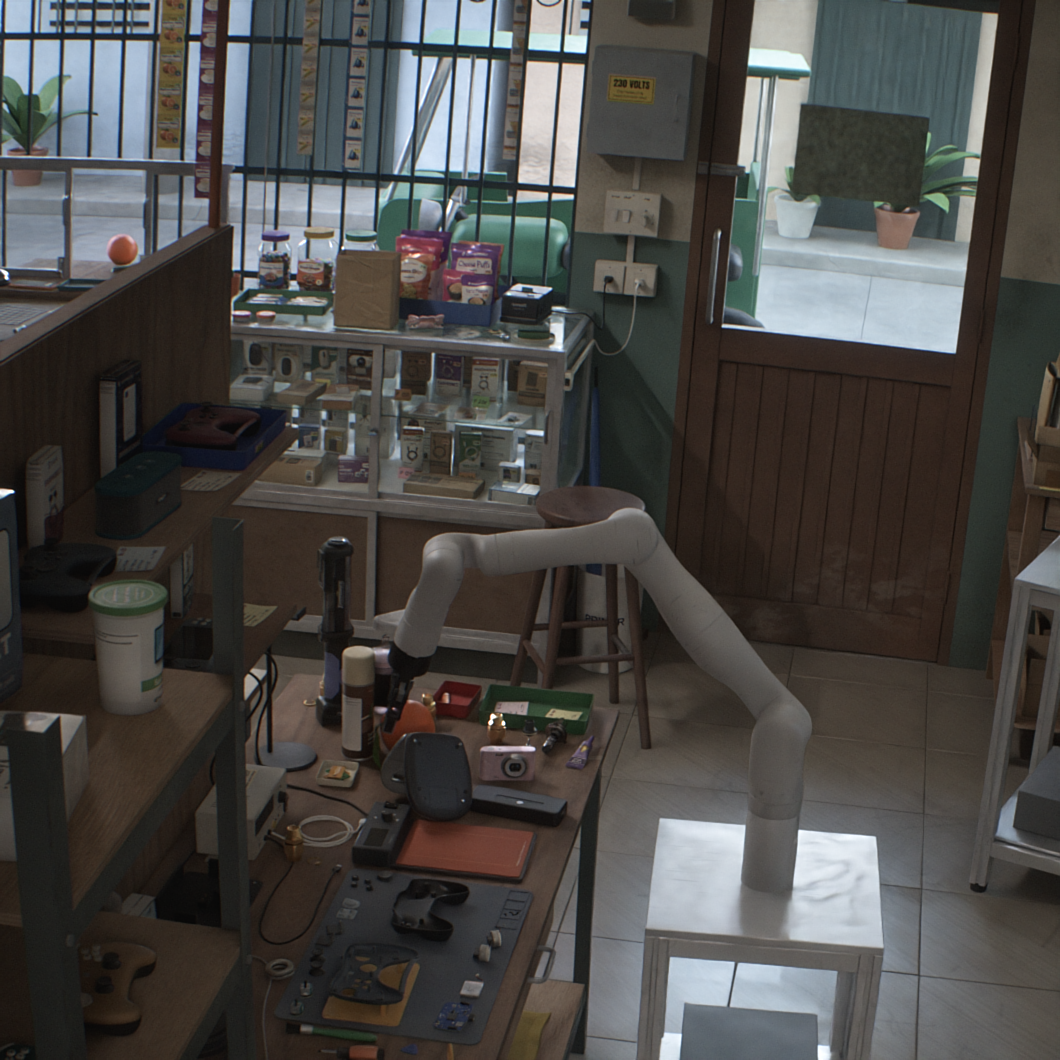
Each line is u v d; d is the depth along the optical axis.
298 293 5.605
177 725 2.063
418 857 3.273
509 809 3.437
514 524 5.565
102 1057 2.069
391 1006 2.884
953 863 5.100
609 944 4.582
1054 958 4.733
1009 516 5.948
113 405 2.612
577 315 5.778
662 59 5.377
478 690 3.829
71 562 2.331
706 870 3.667
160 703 2.098
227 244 3.087
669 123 5.457
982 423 5.895
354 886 3.174
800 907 3.584
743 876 3.633
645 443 5.972
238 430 2.837
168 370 2.912
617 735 5.555
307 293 5.606
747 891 3.615
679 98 5.424
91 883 1.779
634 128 5.467
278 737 3.628
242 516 5.595
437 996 2.929
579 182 5.635
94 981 2.135
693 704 5.789
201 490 2.683
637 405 5.922
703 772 5.408
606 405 5.926
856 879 3.696
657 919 3.495
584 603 5.838
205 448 2.787
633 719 5.661
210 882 3.136
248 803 3.228
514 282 8.020
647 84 5.409
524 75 5.577
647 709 5.458
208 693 2.140
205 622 2.932
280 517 5.592
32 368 2.398
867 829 5.215
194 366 3.028
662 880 3.617
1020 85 5.453
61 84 5.614
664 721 5.670
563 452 5.807
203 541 3.206
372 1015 2.858
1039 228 5.632
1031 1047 4.384
